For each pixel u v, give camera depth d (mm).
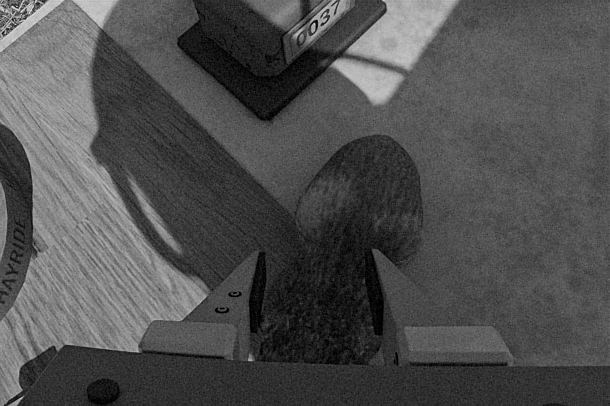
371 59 242
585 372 72
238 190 234
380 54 242
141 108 275
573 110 194
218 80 262
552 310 164
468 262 184
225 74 259
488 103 210
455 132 210
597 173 179
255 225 224
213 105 262
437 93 222
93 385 92
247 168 239
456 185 200
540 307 166
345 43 244
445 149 209
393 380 82
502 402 71
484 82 215
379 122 226
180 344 109
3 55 331
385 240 159
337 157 184
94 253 244
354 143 187
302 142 235
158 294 224
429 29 238
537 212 182
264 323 142
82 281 239
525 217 183
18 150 290
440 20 238
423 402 75
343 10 235
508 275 176
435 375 81
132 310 224
